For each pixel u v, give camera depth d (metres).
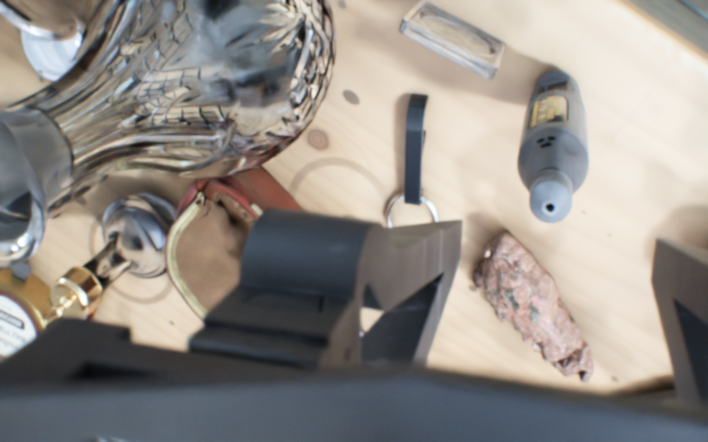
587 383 0.423
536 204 0.243
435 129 0.388
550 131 0.267
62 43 0.437
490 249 0.387
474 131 0.382
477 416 0.057
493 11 0.354
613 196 0.373
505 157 0.382
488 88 0.370
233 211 0.438
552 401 0.055
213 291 0.403
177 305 0.500
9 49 0.455
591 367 0.396
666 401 0.054
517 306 0.382
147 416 0.068
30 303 0.511
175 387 0.066
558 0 0.342
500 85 0.368
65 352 0.089
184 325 0.506
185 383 0.067
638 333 0.400
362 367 0.062
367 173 0.412
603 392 0.056
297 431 0.063
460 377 0.058
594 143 0.365
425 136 0.387
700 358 0.131
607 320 0.403
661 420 0.053
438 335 0.442
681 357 0.136
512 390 0.056
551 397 0.055
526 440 0.056
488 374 0.058
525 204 0.390
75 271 0.394
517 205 0.391
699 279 0.128
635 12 0.337
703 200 0.360
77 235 0.502
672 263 0.145
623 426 0.054
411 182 0.393
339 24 0.381
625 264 0.386
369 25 0.376
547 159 0.255
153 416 0.067
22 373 0.084
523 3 0.348
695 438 0.052
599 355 0.413
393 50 0.378
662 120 0.350
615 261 0.387
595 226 0.383
